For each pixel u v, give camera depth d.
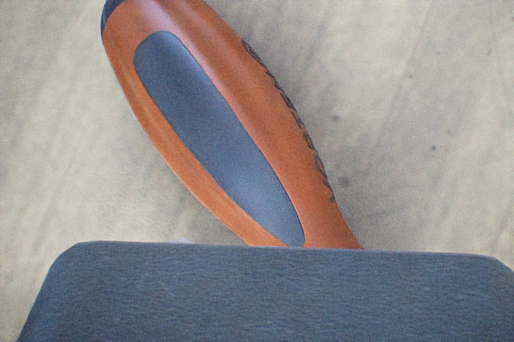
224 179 0.273
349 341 0.085
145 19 0.283
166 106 0.277
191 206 0.302
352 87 0.294
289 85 0.299
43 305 0.090
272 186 0.271
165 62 0.278
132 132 0.310
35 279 0.312
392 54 0.292
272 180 0.271
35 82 0.321
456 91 0.286
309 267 0.098
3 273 0.315
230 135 0.272
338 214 0.276
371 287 0.094
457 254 0.102
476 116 0.284
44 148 0.317
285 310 0.090
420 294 0.093
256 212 0.272
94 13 0.319
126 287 0.093
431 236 0.283
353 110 0.293
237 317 0.088
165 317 0.088
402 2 0.293
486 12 0.287
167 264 0.097
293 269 0.097
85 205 0.311
